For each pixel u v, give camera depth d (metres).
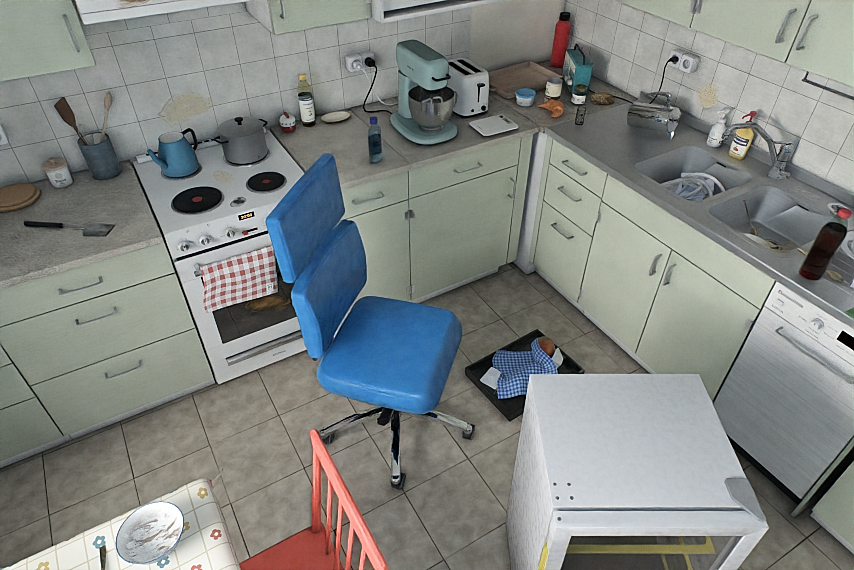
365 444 2.506
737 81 2.491
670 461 1.480
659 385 1.659
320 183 1.947
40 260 1.993
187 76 2.422
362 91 2.863
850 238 2.044
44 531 2.226
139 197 2.282
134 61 2.294
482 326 3.033
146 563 1.348
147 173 2.430
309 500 2.317
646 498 1.406
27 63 1.858
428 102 2.675
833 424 1.994
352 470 2.415
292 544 1.730
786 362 2.069
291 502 2.311
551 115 2.799
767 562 2.151
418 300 3.149
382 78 2.878
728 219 2.366
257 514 2.275
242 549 2.174
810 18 1.852
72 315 2.125
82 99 2.280
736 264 2.110
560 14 3.107
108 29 2.192
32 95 2.192
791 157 2.401
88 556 1.413
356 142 2.621
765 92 2.404
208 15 2.333
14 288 1.966
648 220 2.401
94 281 2.092
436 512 2.282
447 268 3.021
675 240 2.314
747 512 1.380
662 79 2.698
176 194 2.314
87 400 2.368
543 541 1.509
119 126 2.401
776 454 2.242
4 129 2.209
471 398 2.689
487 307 3.139
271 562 1.691
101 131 2.378
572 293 3.018
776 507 2.309
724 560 1.476
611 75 3.068
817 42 1.888
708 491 1.420
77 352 2.221
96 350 2.257
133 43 2.258
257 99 2.623
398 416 2.455
